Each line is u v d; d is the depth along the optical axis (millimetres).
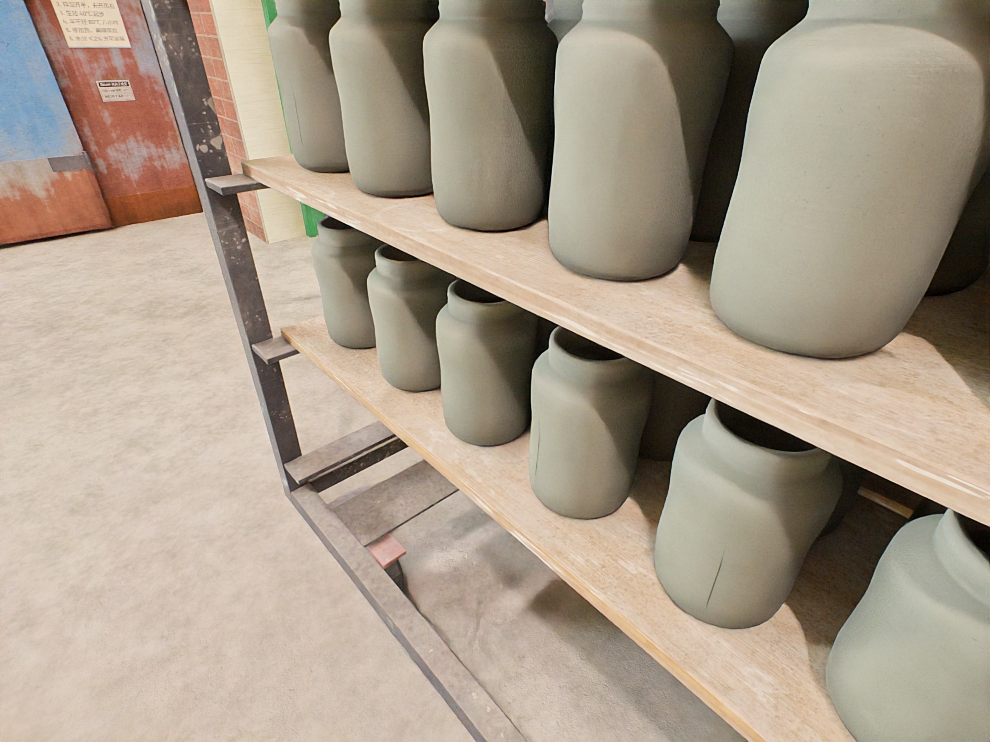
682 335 252
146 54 2183
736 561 296
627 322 263
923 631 230
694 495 295
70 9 1997
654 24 237
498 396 438
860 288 207
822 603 351
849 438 197
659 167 262
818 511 271
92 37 2063
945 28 168
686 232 293
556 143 289
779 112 199
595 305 279
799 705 300
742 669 315
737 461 277
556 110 279
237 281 611
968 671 219
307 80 461
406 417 511
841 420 199
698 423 314
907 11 171
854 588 361
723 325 261
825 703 301
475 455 467
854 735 278
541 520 407
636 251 284
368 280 500
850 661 276
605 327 264
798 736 287
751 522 276
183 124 527
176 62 496
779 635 333
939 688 232
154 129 2296
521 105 327
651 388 357
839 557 382
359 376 570
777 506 269
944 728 238
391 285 481
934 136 177
